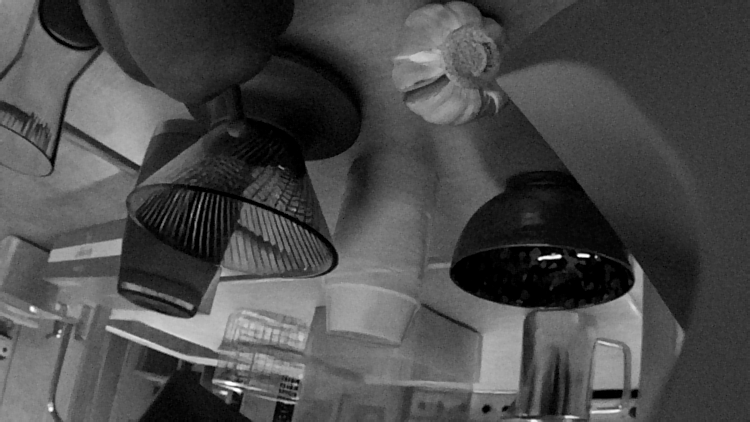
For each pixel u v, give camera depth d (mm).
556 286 379
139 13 164
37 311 893
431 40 207
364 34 255
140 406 5072
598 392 2550
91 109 365
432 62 208
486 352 843
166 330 1335
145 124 373
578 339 562
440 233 451
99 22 179
